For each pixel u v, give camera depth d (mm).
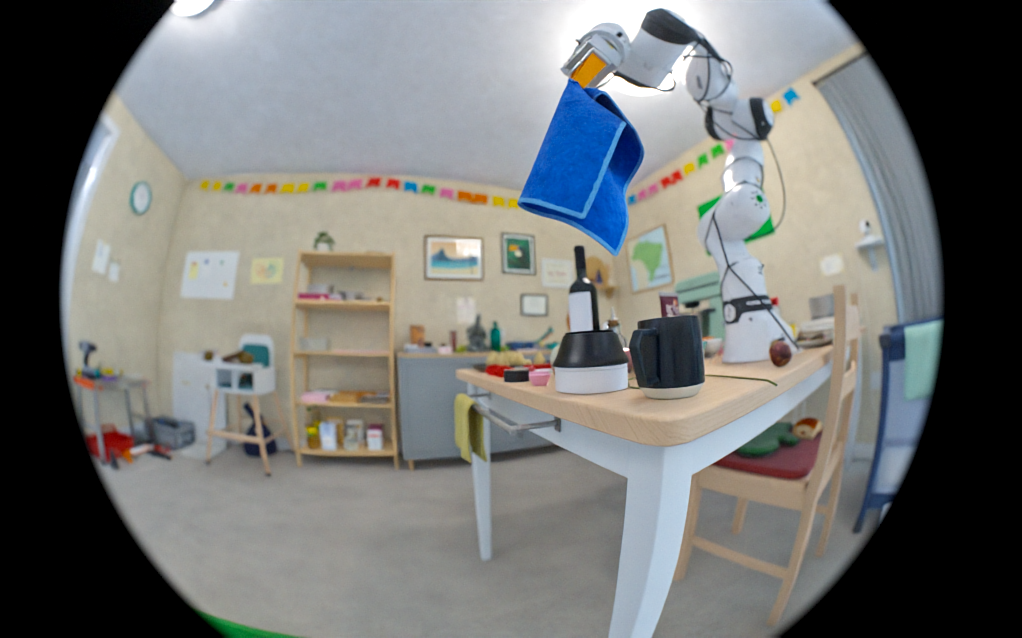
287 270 2056
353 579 651
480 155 2283
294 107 1450
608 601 571
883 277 728
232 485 1041
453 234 2565
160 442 1127
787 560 434
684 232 2187
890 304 684
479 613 567
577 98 289
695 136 1869
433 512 1227
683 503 245
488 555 863
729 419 233
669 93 1489
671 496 240
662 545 228
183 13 415
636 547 245
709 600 440
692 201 2085
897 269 626
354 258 2018
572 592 643
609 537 939
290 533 820
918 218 450
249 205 1996
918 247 473
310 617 414
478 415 662
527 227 2812
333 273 2183
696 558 661
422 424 1799
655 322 303
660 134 1918
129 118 763
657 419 223
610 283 2901
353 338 2157
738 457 580
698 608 426
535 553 891
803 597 247
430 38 1167
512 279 2669
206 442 1414
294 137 1736
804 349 519
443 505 1308
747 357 500
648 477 256
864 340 835
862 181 786
